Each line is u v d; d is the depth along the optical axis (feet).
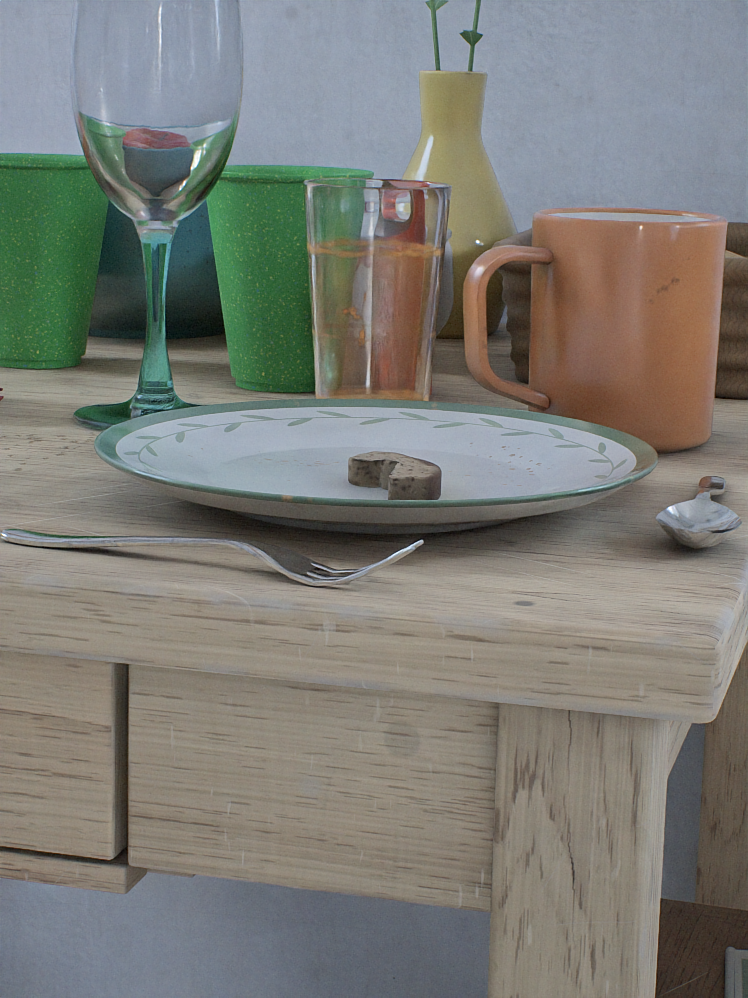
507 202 4.362
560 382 2.931
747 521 2.524
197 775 2.296
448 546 2.358
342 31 4.387
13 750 2.343
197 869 2.317
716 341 2.962
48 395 3.303
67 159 3.683
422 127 4.068
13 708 2.333
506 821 2.161
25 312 3.524
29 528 2.395
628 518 2.524
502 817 2.163
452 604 2.110
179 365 3.648
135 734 2.306
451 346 3.969
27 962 5.009
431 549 2.342
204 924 4.864
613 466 2.566
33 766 2.340
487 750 2.201
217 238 3.355
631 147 4.274
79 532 2.381
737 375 3.420
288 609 2.109
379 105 4.395
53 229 3.484
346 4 4.374
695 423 2.943
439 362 3.760
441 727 2.210
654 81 4.237
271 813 2.281
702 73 4.209
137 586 2.157
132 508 2.512
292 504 2.275
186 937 4.883
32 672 2.318
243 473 2.603
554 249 2.907
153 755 2.305
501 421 2.832
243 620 2.122
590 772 2.127
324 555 2.302
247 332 3.360
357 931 4.764
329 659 2.105
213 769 2.289
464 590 2.166
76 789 2.331
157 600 2.144
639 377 2.889
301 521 2.391
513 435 2.787
